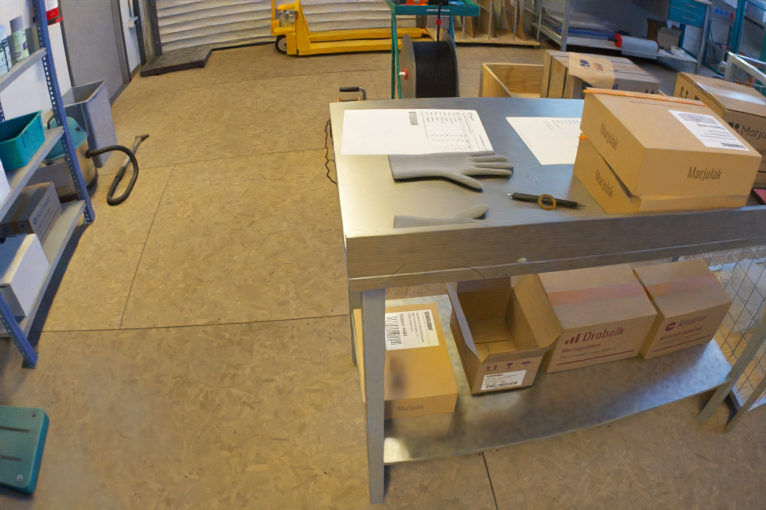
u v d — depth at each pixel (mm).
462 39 4192
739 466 1212
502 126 1074
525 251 717
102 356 1638
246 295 1898
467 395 1266
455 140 1017
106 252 2096
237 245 2126
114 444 1363
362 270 701
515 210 831
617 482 1263
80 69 2969
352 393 1565
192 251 2097
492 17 4150
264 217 2276
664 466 1277
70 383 1529
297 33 3863
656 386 1241
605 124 781
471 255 708
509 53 4164
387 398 1165
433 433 1181
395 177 892
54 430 1367
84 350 1653
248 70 3825
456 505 1260
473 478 1325
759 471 1174
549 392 1259
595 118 815
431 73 2345
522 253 719
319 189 2444
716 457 1261
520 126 1077
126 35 3705
